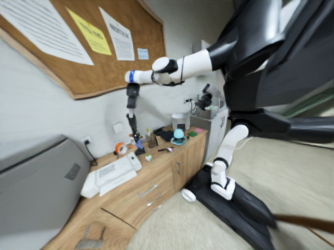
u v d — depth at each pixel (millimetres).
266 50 180
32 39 384
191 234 648
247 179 962
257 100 306
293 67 253
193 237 638
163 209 816
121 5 499
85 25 434
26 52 379
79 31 427
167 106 1046
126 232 563
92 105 545
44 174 321
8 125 412
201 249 608
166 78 356
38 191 300
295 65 252
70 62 424
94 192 375
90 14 441
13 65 386
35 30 385
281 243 661
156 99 922
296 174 1025
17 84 395
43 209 298
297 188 913
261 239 565
